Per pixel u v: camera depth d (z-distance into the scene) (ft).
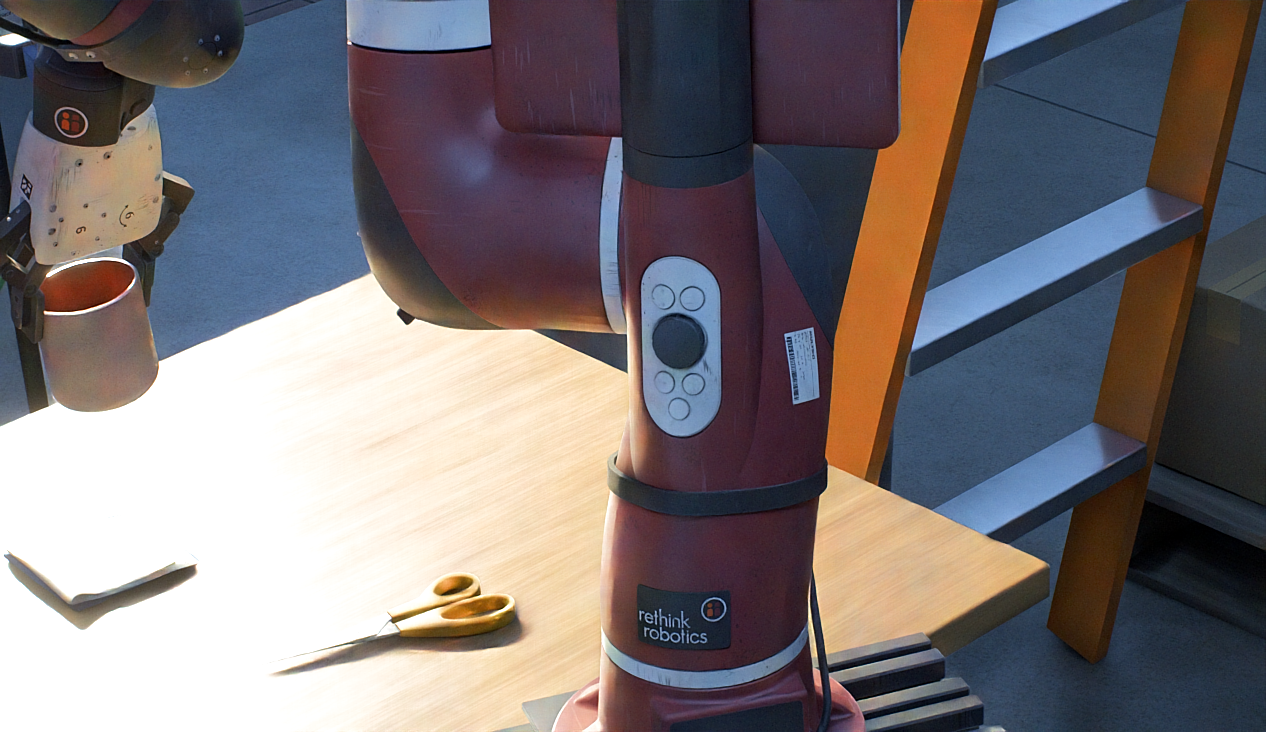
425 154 6.722
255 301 15.575
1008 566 7.971
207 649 7.776
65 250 7.266
